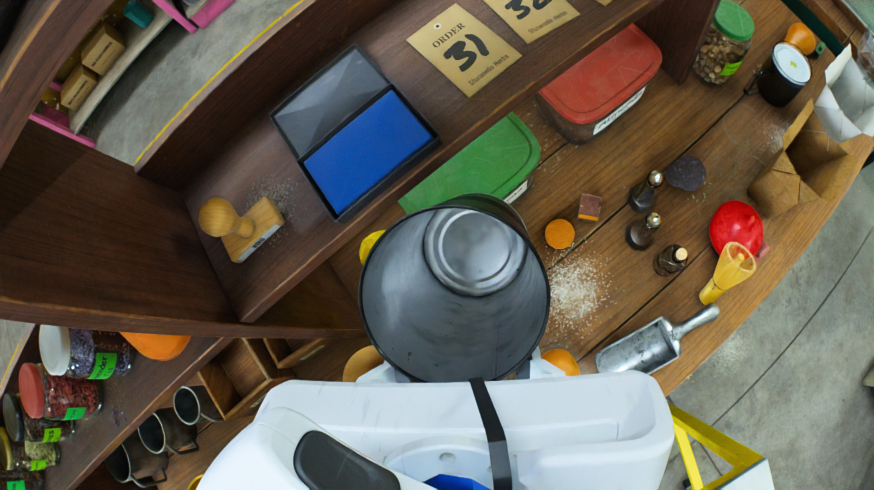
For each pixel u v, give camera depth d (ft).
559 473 0.484
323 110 1.319
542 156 2.322
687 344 1.968
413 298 1.139
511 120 1.968
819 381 3.793
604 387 0.656
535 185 2.303
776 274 1.894
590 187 2.233
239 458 0.316
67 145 0.916
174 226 1.261
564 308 2.157
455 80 1.239
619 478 0.481
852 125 1.377
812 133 1.589
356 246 2.473
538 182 2.302
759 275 1.922
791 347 4.009
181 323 1.021
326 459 0.339
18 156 0.694
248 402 2.197
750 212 1.786
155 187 1.283
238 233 1.205
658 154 2.173
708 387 4.228
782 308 4.133
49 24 0.306
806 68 1.723
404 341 0.917
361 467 0.357
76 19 0.331
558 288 2.182
